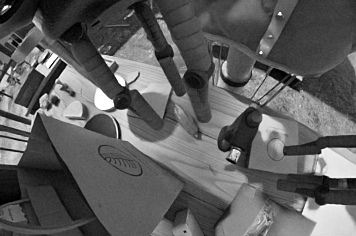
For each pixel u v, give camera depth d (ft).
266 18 0.322
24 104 1.383
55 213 0.289
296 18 0.238
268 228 0.600
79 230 0.303
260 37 0.412
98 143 0.528
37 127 0.344
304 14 0.208
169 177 0.783
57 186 0.431
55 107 1.491
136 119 1.132
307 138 0.777
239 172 0.826
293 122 0.794
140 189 0.405
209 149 0.930
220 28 0.520
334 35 0.181
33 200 0.253
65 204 0.382
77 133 0.465
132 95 0.267
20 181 0.263
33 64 1.989
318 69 0.314
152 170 0.700
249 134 0.503
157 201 0.404
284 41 0.344
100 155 0.442
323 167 0.609
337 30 0.164
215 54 4.759
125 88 0.271
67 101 1.458
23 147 5.212
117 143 0.755
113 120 1.129
